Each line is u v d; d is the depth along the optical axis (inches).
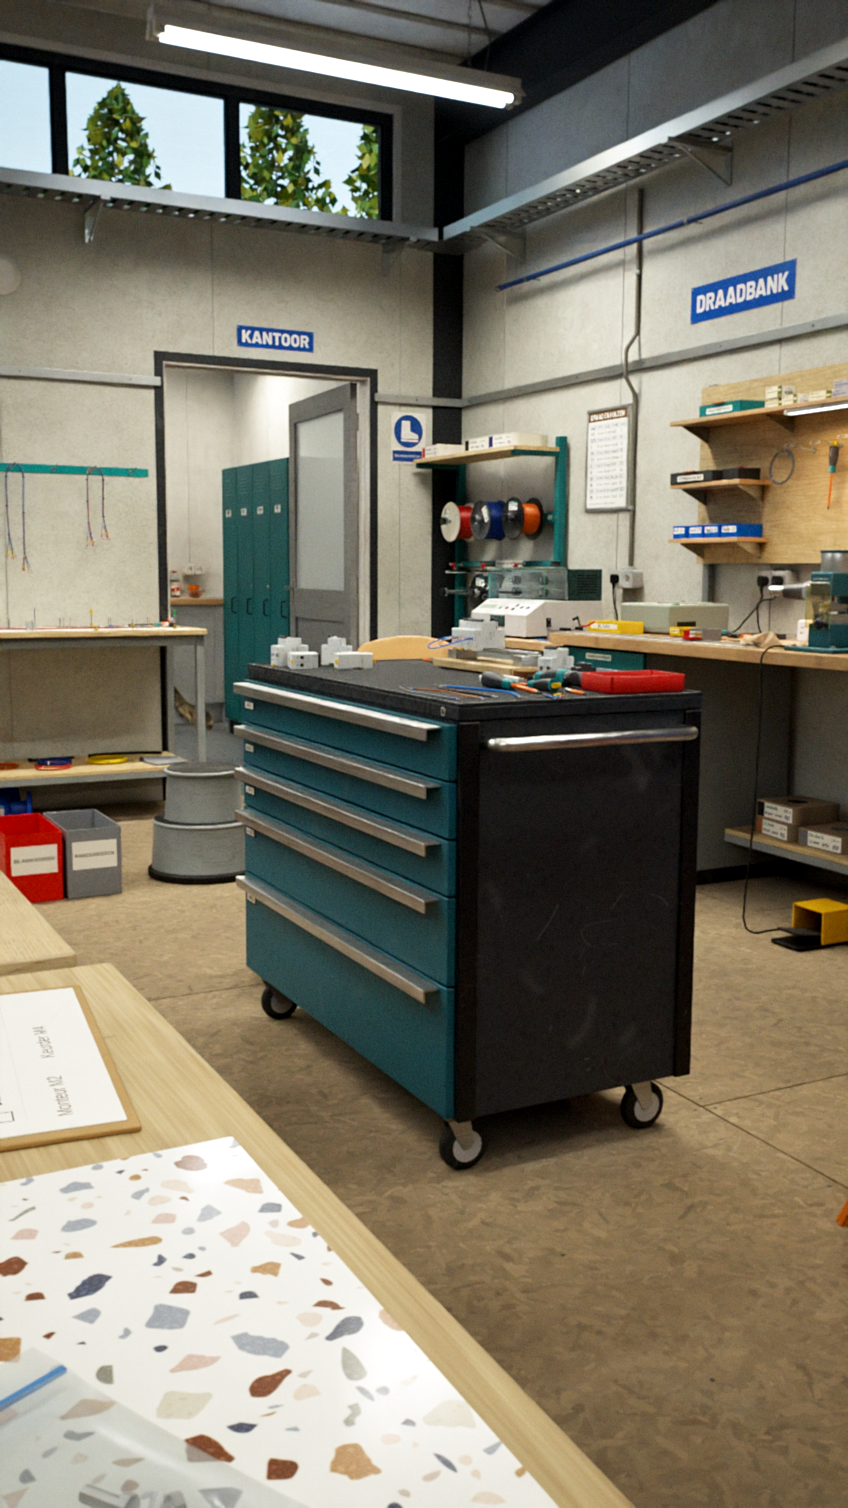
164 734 257.48
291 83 254.45
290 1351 17.47
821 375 185.51
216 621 383.36
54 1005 30.88
